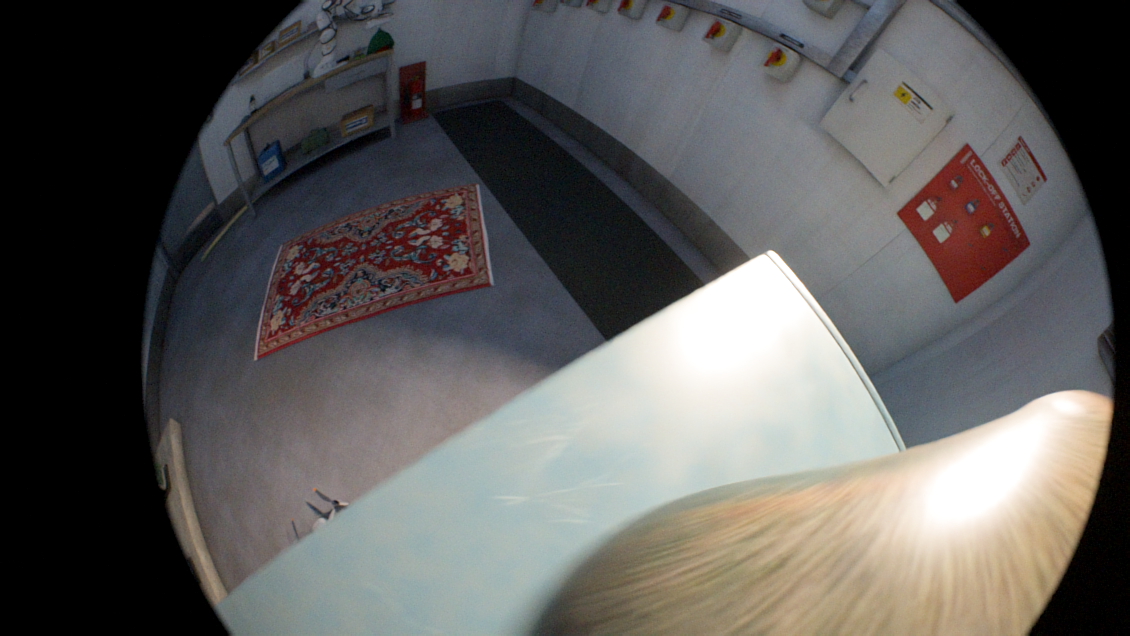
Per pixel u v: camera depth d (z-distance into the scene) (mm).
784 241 1380
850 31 428
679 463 164
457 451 130
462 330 1148
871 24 305
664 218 1881
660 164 1674
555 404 157
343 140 1145
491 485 129
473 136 1736
